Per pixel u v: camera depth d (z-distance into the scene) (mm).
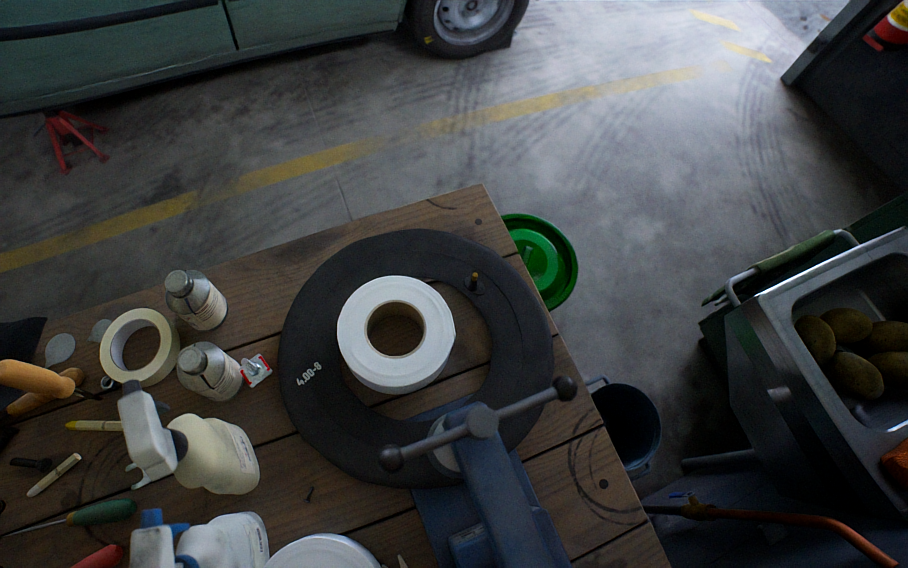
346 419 595
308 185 1826
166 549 336
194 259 1663
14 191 1748
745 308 762
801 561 602
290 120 1968
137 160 1844
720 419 1515
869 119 2069
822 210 1948
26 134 1879
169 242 1687
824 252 1044
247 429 605
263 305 681
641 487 1411
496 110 2052
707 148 2052
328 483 583
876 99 2020
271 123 1956
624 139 2032
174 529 364
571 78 2182
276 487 576
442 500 572
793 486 792
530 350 647
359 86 2073
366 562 500
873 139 2080
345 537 547
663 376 1574
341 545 506
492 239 750
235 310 675
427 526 557
